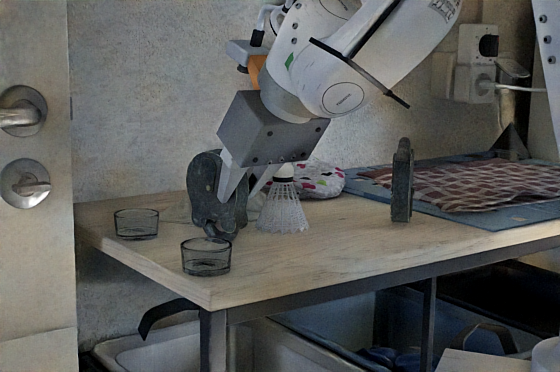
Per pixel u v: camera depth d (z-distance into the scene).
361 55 0.713
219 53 1.244
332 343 1.162
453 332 1.299
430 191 1.178
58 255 0.943
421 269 0.954
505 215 1.090
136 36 1.162
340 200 1.176
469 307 1.324
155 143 1.209
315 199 1.180
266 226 1.000
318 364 1.117
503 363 0.932
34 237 0.924
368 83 0.733
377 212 1.108
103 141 1.161
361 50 0.710
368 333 1.419
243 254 0.907
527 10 1.628
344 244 0.953
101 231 0.992
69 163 0.931
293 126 0.833
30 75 0.889
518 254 1.053
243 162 0.835
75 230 1.036
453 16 0.709
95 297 1.197
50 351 0.958
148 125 1.197
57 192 0.929
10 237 0.909
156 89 1.195
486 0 1.536
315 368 1.123
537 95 1.586
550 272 1.505
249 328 1.243
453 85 1.479
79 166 1.147
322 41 0.738
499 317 1.277
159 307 1.175
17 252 0.916
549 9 0.598
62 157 0.925
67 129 0.922
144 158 1.203
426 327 0.986
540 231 1.061
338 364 1.102
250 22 1.266
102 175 1.170
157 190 1.224
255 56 0.861
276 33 0.845
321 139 1.386
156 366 1.187
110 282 1.206
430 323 0.982
